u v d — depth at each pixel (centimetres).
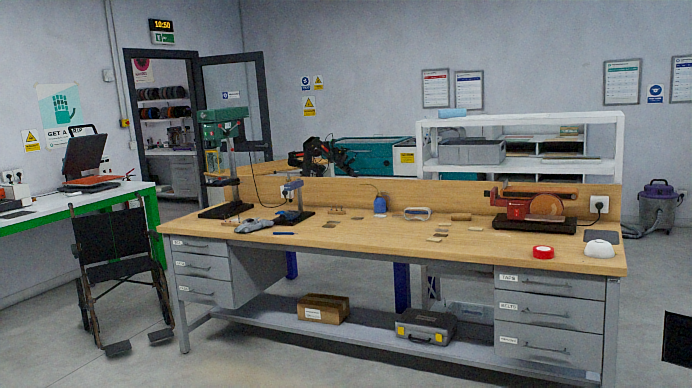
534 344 229.1
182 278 322.0
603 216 264.6
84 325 369.6
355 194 327.3
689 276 405.0
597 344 216.8
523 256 223.1
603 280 210.1
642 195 506.8
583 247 229.2
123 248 394.6
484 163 294.9
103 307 422.7
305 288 433.5
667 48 500.0
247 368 315.0
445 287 415.9
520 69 564.0
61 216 400.1
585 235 244.8
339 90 668.0
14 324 401.5
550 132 559.9
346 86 662.2
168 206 791.7
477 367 299.1
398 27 614.9
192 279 318.1
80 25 491.5
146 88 799.3
